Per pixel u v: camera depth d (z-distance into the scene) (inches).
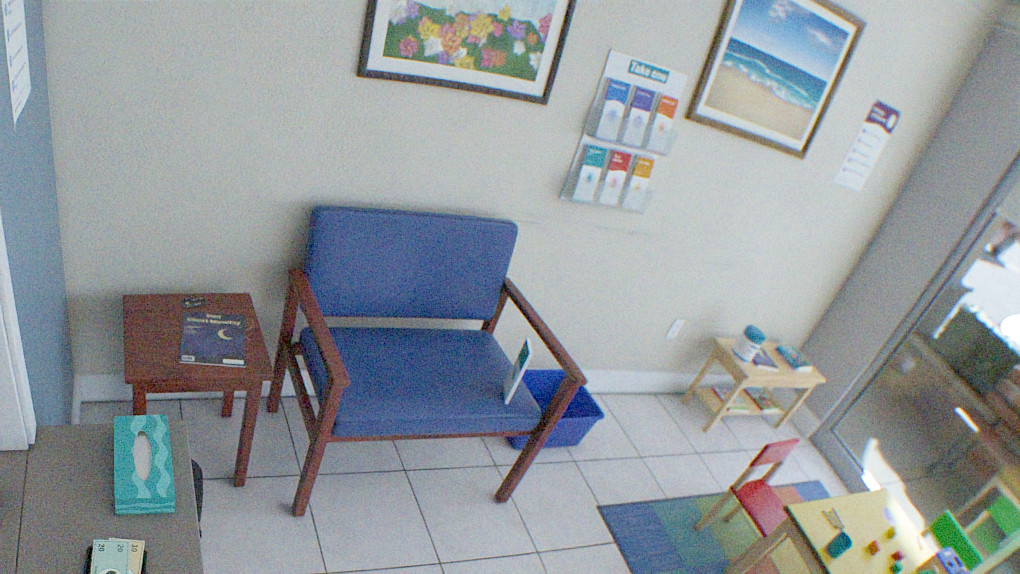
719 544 78.34
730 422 99.03
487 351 81.13
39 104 57.19
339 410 72.35
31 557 42.90
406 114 66.82
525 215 76.99
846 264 79.08
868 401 106.86
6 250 41.91
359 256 77.11
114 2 56.76
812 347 93.07
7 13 38.80
